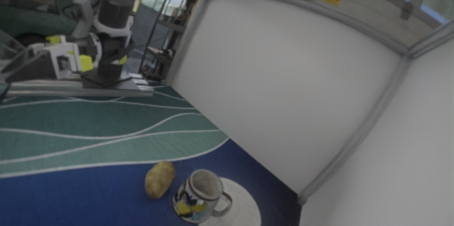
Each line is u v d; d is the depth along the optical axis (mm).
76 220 154
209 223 280
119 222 195
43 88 282
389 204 145
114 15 180
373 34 322
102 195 216
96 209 189
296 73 504
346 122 420
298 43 487
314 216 339
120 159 306
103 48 218
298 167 521
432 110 140
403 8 475
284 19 502
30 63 97
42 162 180
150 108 569
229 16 637
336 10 371
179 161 405
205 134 607
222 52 675
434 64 159
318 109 471
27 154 166
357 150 368
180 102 765
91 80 420
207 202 243
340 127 432
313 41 456
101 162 270
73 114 321
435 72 152
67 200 167
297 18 474
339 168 410
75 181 202
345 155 407
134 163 320
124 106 488
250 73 606
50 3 1843
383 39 305
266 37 552
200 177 311
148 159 354
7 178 111
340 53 409
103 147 304
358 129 390
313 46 458
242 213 342
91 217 173
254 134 617
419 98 188
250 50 597
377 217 151
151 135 438
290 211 417
